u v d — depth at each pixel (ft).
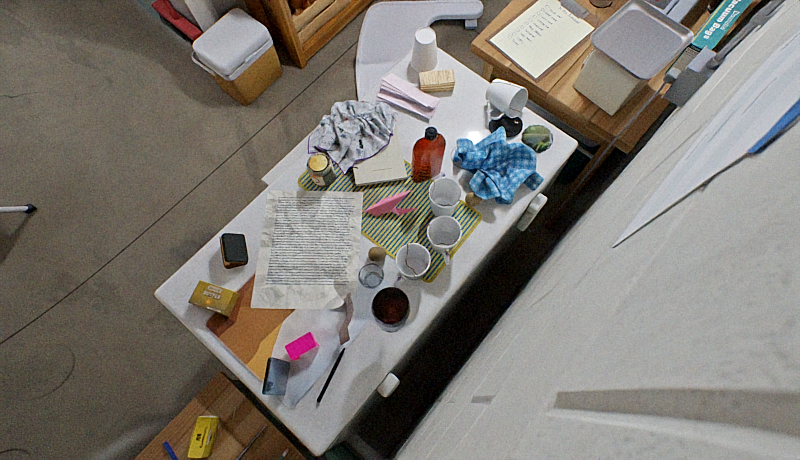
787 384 0.357
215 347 3.926
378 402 5.467
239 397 4.102
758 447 0.351
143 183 7.565
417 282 4.100
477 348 4.996
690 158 1.419
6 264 7.131
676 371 0.501
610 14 5.078
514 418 1.021
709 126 1.581
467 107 4.711
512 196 4.260
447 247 3.852
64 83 8.181
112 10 8.701
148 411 6.418
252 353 3.897
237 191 7.511
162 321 6.819
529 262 7.078
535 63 4.864
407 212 4.298
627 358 0.655
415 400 6.424
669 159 1.926
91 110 8.016
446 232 4.222
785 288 0.448
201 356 6.647
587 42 4.962
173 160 7.704
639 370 0.588
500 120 4.507
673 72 3.819
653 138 4.092
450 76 4.669
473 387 2.317
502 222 4.288
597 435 0.566
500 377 1.693
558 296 1.863
